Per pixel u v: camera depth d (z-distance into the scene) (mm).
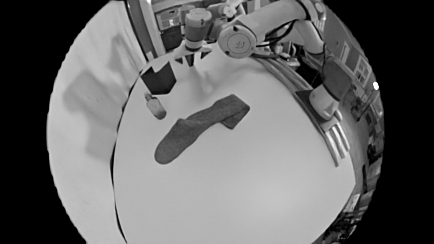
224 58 483
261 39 129
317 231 90
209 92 344
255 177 207
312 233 94
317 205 137
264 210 168
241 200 186
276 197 178
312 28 85
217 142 254
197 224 166
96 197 112
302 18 54
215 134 265
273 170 208
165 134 279
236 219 166
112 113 295
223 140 256
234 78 376
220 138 259
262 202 178
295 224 131
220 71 410
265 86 343
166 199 195
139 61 538
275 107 292
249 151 236
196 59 508
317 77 1009
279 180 195
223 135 262
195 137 255
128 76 425
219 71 410
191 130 246
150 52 900
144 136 283
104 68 208
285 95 317
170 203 190
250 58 475
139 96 397
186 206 187
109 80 261
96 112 203
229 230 155
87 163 132
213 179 214
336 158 168
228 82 364
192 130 247
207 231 156
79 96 105
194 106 318
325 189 151
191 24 146
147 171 229
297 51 1145
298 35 969
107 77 244
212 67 435
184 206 187
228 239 143
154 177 222
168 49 3324
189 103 327
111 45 203
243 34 107
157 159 236
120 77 357
